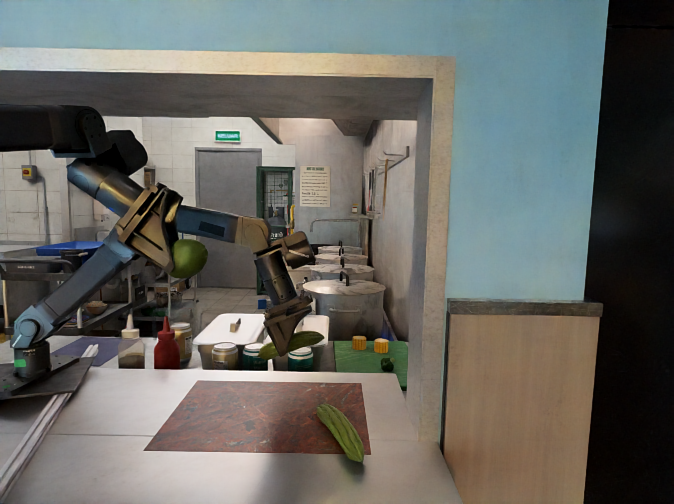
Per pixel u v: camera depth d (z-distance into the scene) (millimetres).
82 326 2867
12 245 4074
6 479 601
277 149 6583
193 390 937
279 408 864
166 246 659
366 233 3607
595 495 1162
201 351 1225
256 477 649
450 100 689
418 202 789
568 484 746
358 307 1700
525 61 687
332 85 739
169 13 678
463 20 680
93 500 593
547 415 732
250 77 700
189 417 821
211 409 854
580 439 737
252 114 1091
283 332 903
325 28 681
